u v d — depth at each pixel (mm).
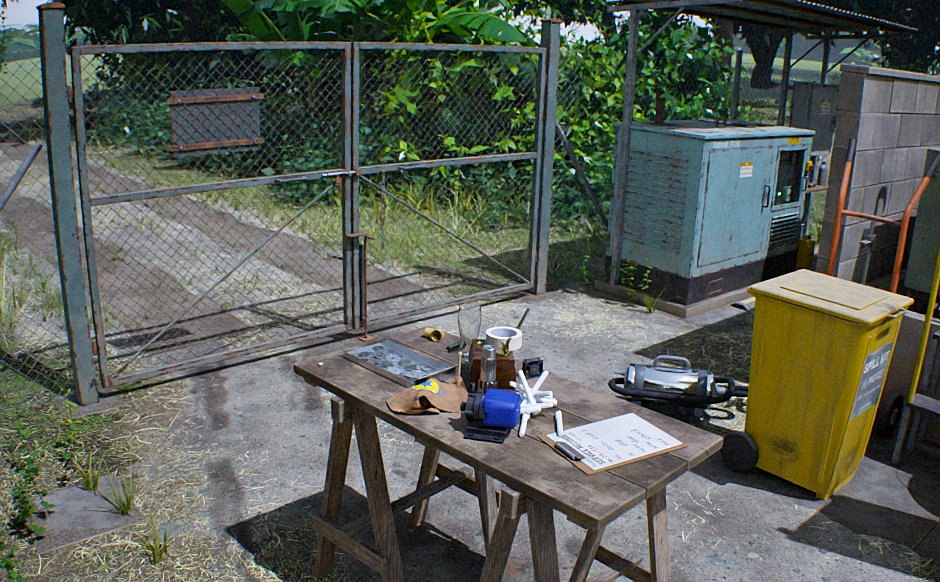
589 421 2240
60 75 3447
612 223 6059
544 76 5490
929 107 4537
